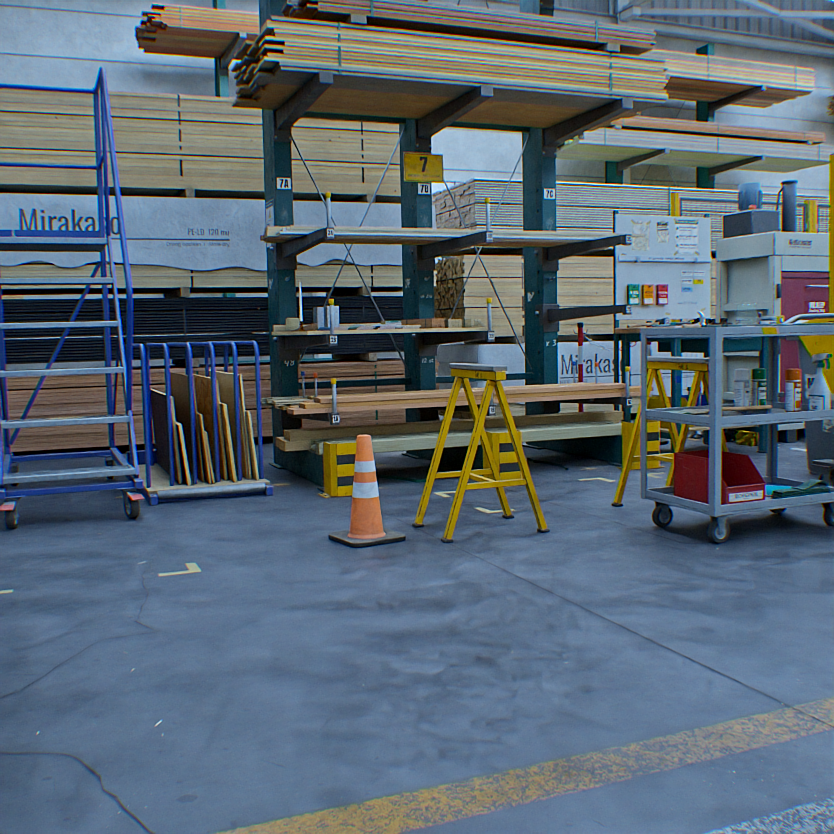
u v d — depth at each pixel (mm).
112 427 6042
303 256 7809
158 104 7332
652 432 6002
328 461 5264
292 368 6335
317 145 7831
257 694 2380
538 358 7136
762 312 7318
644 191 9149
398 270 8146
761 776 1876
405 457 6868
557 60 5830
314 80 5331
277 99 5858
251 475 5516
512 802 1802
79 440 7296
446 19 5547
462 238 5995
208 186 7522
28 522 4701
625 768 1930
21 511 5010
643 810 1758
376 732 2138
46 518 4799
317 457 5609
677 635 2762
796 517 4410
